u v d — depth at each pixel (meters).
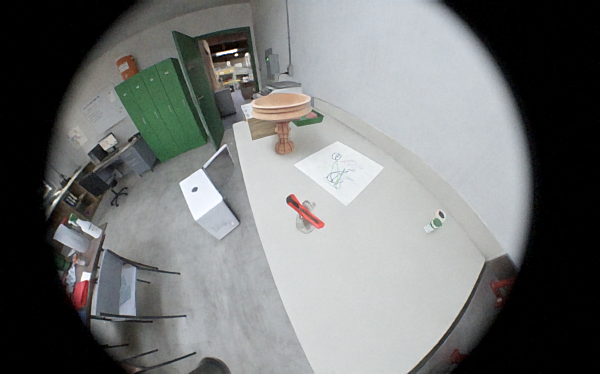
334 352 0.193
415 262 0.299
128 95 1.251
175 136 2.213
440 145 0.369
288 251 0.370
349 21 0.424
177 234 1.339
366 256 0.339
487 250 0.216
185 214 1.521
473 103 0.194
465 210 0.310
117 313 0.322
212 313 0.845
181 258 1.157
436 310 0.195
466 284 0.203
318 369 0.169
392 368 0.135
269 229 0.417
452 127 0.298
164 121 1.911
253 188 0.530
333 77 0.777
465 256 0.259
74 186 1.165
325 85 0.892
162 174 2.134
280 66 1.417
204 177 1.261
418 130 0.440
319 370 0.167
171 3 0.606
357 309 0.254
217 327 0.771
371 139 0.708
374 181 0.517
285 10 0.755
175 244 1.257
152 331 0.628
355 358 0.175
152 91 1.455
